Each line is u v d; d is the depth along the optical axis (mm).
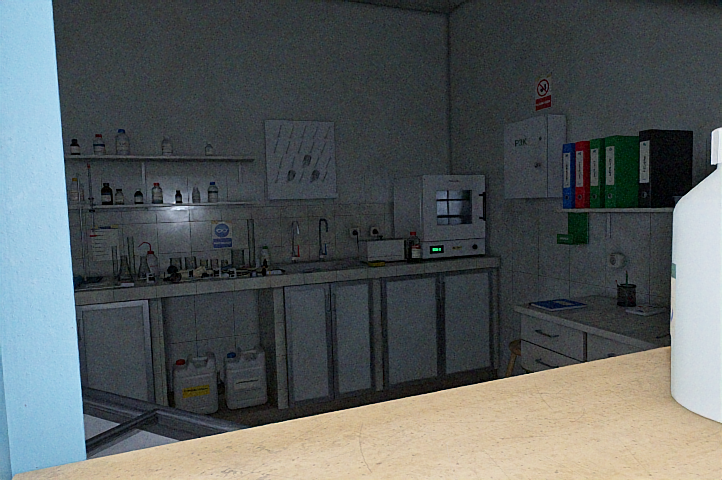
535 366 2280
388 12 3578
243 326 3311
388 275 3003
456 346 3234
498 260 3303
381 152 3618
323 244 3480
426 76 3722
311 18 3369
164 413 1137
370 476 224
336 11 3432
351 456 242
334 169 3476
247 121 3247
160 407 1175
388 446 251
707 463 226
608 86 2419
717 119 1944
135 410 1190
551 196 2681
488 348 3331
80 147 2897
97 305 2427
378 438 260
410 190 3347
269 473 229
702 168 2010
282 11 3293
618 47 2353
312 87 3398
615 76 2378
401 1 3490
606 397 304
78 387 246
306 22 3358
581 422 271
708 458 230
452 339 3220
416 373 3132
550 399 304
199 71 3119
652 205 1962
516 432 262
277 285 2749
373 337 2998
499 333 3369
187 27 3079
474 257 3343
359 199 3574
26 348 237
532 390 319
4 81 228
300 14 3339
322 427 275
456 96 3709
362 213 3578
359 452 246
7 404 235
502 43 3165
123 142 2863
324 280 2851
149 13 2995
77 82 2873
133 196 3017
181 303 3156
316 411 2938
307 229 3430
